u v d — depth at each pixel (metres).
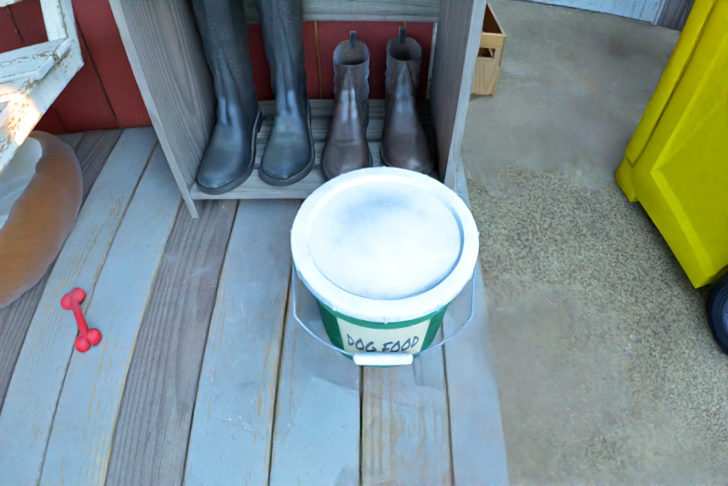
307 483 0.618
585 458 0.639
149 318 0.778
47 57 0.523
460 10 0.652
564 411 0.690
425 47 0.979
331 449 0.652
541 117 1.186
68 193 0.854
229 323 0.780
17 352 0.710
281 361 0.741
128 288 0.816
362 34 0.952
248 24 0.880
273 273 0.849
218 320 0.783
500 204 0.974
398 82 0.886
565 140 1.127
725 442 0.633
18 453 0.590
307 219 0.619
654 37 1.647
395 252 0.595
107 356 0.725
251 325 0.780
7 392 0.657
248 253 0.877
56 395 0.668
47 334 0.741
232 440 0.652
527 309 0.812
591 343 0.768
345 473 0.630
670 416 0.674
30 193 0.757
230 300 0.810
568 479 0.620
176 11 0.724
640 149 0.911
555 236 0.922
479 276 0.855
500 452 0.651
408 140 0.890
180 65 0.775
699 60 0.675
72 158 0.887
